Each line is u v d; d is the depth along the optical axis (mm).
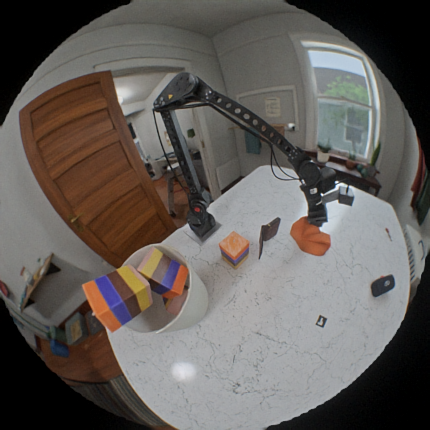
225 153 1750
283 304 243
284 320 206
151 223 1166
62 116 251
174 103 249
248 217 561
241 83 1053
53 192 371
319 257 303
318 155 902
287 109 955
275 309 240
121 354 155
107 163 683
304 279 273
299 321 185
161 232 1299
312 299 215
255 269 360
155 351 187
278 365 108
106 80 361
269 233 403
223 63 916
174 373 130
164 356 175
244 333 212
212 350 188
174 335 233
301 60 364
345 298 156
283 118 1072
